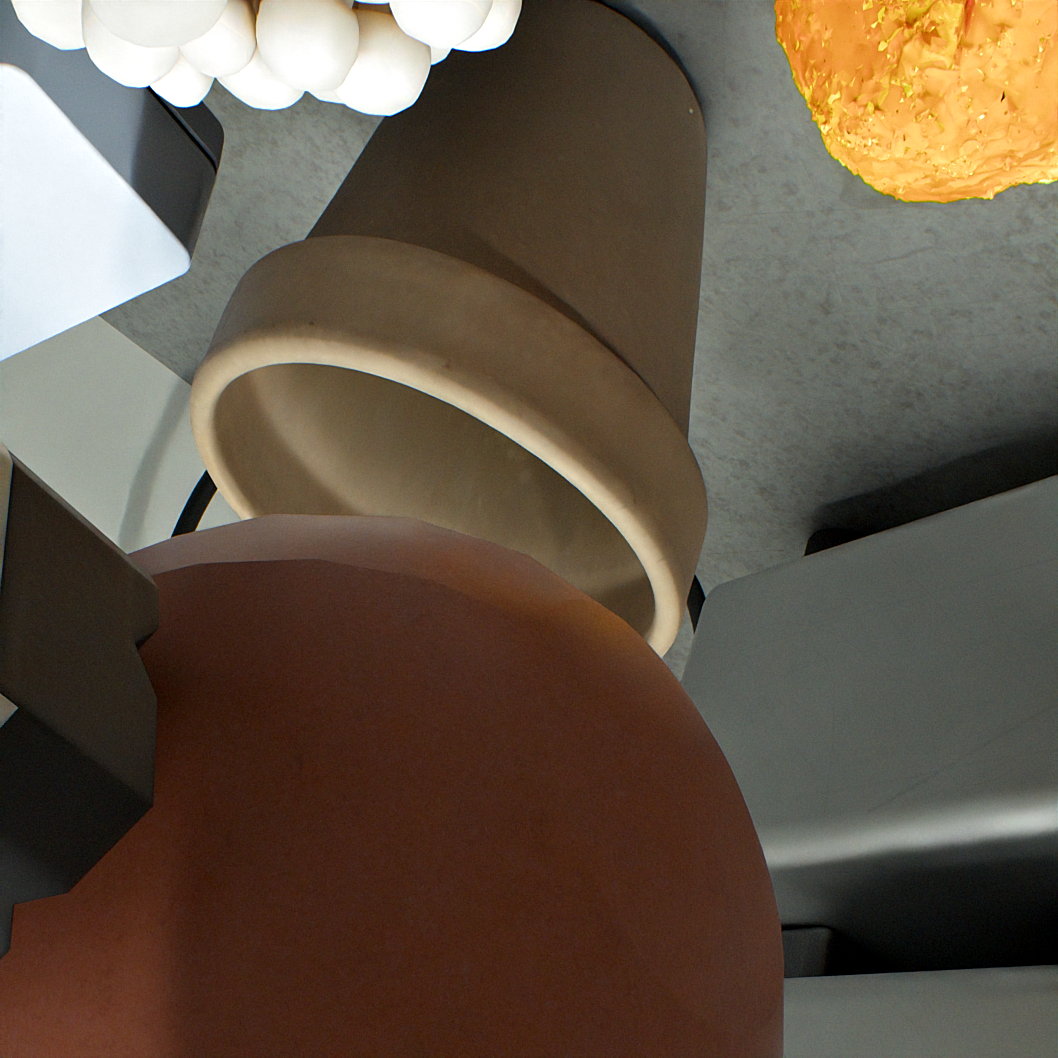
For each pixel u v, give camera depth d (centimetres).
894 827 46.4
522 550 46.5
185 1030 9.6
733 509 57.2
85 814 9.0
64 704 8.8
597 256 39.0
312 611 10.5
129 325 61.5
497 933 9.8
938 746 45.9
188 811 9.9
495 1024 9.7
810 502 55.3
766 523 57.2
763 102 42.4
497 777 10.0
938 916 49.0
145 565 11.4
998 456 50.1
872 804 47.1
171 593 10.9
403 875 9.7
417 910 9.7
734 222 46.2
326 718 10.0
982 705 45.2
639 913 10.1
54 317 46.9
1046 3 29.0
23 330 47.6
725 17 40.7
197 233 44.5
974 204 42.6
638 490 38.1
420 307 36.9
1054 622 44.2
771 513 56.6
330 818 9.8
